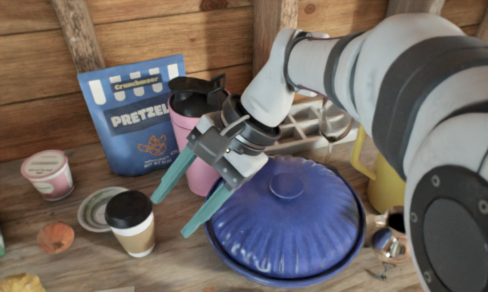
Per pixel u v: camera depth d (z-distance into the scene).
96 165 0.711
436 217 0.092
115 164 0.662
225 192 0.403
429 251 0.097
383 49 0.146
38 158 0.624
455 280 0.087
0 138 0.837
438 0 0.870
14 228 0.595
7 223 0.603
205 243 0.582
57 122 0.865
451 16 1.130
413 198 0.103
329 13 0.955
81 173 0.694
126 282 0.529
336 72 0.185
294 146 0.729
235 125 0.343
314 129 0.793
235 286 0.528
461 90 0.110
